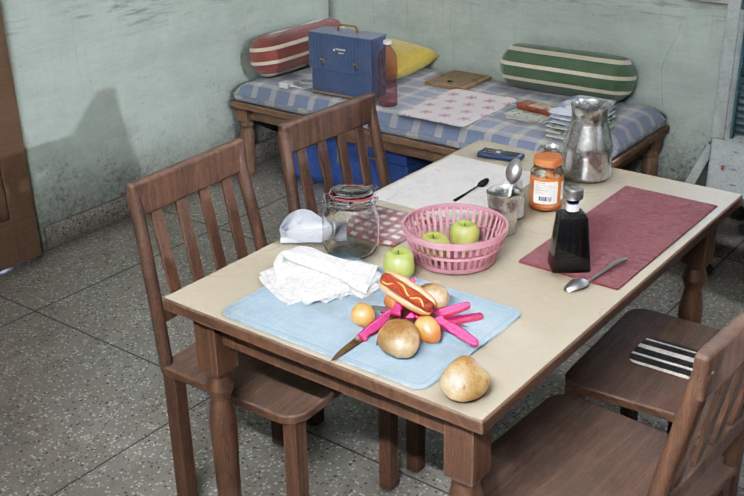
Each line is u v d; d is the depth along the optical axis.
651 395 2.281
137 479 2.759
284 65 4.660
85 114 4.116
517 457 2.083
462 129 4.025
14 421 3.022
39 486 2.741
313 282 2.049
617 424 2.182
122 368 3.281
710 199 2.491
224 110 4.736
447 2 4.715
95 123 4.166
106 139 4.230
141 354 3.359
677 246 2.250
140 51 4.263
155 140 4.444
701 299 2.603
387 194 2.560
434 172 2.695
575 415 2.215
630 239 2.278
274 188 4.694
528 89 4.446
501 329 1.921
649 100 4.279
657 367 2.384
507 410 1.721
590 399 3.068
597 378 2.349
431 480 2.731
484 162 2.757
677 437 1.645
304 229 2.338
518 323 1.949
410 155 4.231
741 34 3.406
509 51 4.408
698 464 1.825
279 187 4.704
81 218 4.214
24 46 3.822
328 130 2.800
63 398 3.129
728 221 4.240
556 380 3.168
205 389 2.364
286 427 2.260
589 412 2.225
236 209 2.592
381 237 2.308
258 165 4.977
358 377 1.799
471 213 2.439
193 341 3.430
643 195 2.512
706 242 2.511
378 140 2.957
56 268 3.965
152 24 4.279
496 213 2.236
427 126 4.115
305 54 4.746
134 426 2.986
